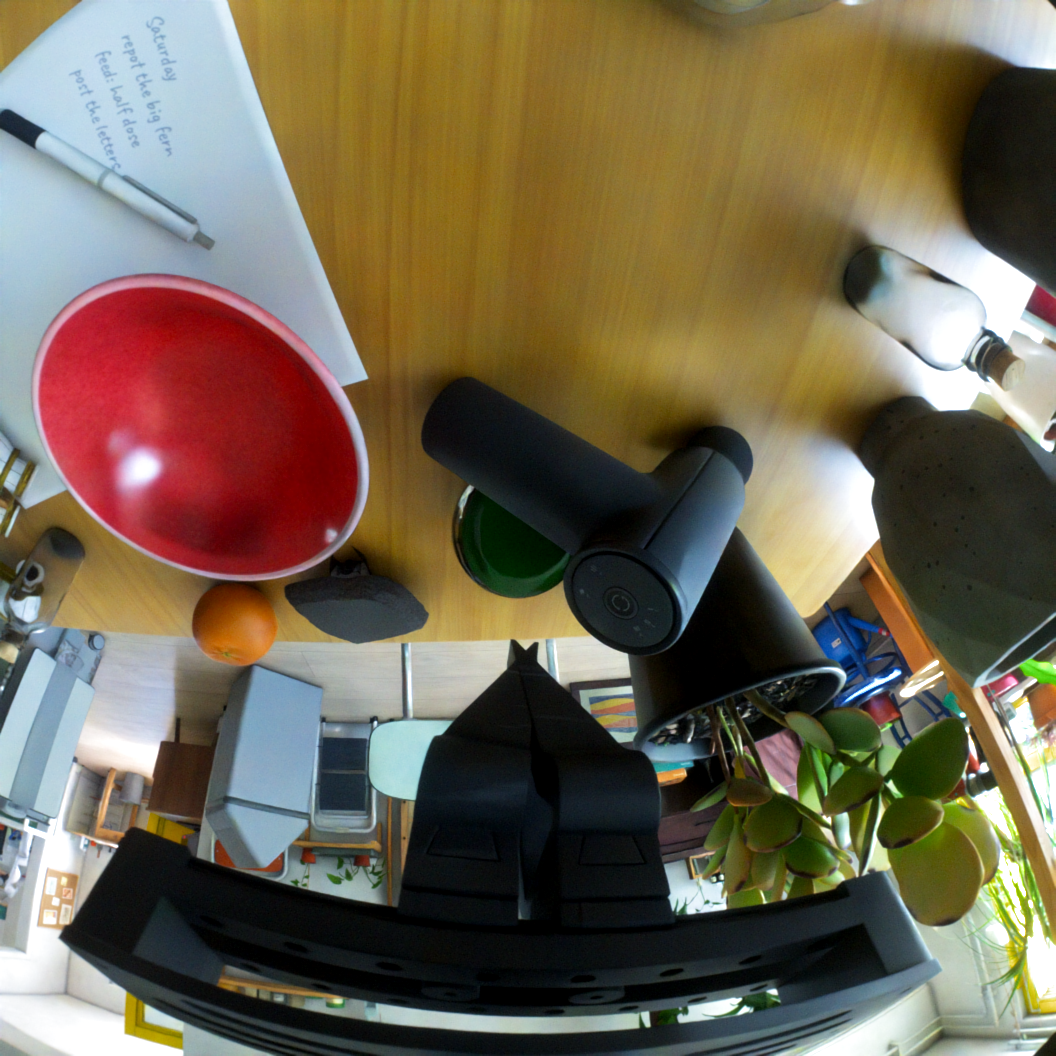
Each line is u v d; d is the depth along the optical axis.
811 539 0.342
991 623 0.153
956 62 0.100
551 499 0.176
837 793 0.155
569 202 0.164
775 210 0.167
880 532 0.244
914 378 0.234
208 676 1.921
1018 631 0.139
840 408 0.249
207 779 2.052
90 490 0.163
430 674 2.010
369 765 0.639
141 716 2.296
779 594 0.257
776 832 0.168
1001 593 0.148
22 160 0.101
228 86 0.112
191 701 2.125
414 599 0.307
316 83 0.120
